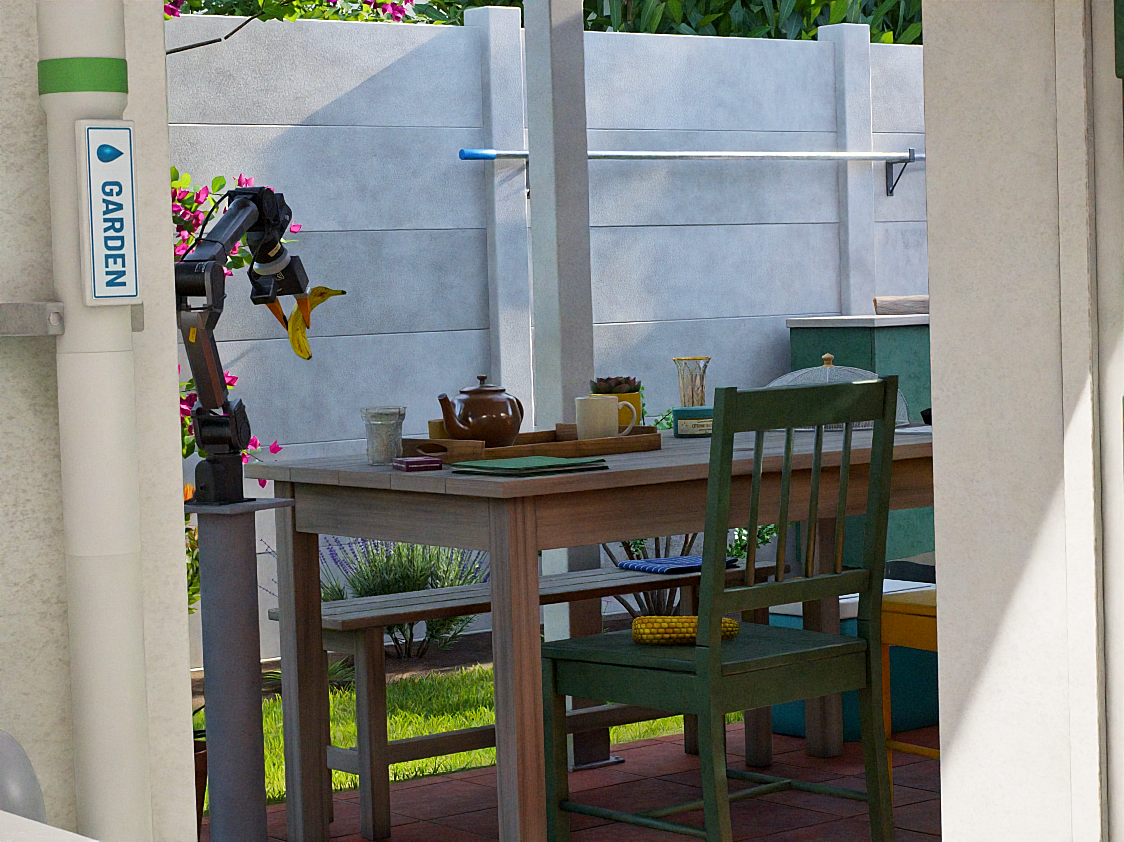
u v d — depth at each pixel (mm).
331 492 4788
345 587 7743
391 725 6364
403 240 7844
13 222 1460
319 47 7644
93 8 1394
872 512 4428
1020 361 2164
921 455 4900
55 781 1484
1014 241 2162
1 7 1452
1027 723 2182
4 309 1440
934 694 6123
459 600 5241
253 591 4606
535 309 5753
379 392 7803
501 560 4374
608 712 5556
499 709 4404
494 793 5495
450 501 4493
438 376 7936
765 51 8736
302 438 7638
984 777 2224
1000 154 2168
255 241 4757
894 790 5391
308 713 4921
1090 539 2104
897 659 6036
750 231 8716
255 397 7536
